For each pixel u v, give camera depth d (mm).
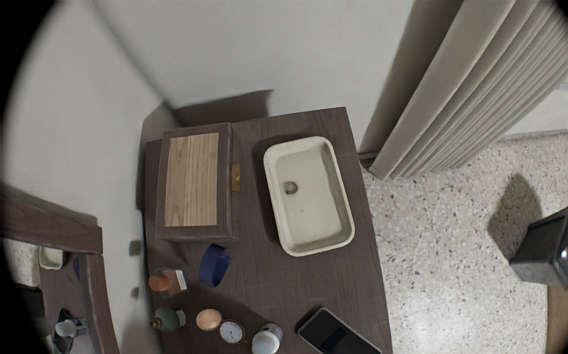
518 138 1488
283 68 687
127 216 463
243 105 821
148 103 604
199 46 545
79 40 304
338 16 530
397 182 1419
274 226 505
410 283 1269
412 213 1371
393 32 591
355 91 843
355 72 745
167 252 490
